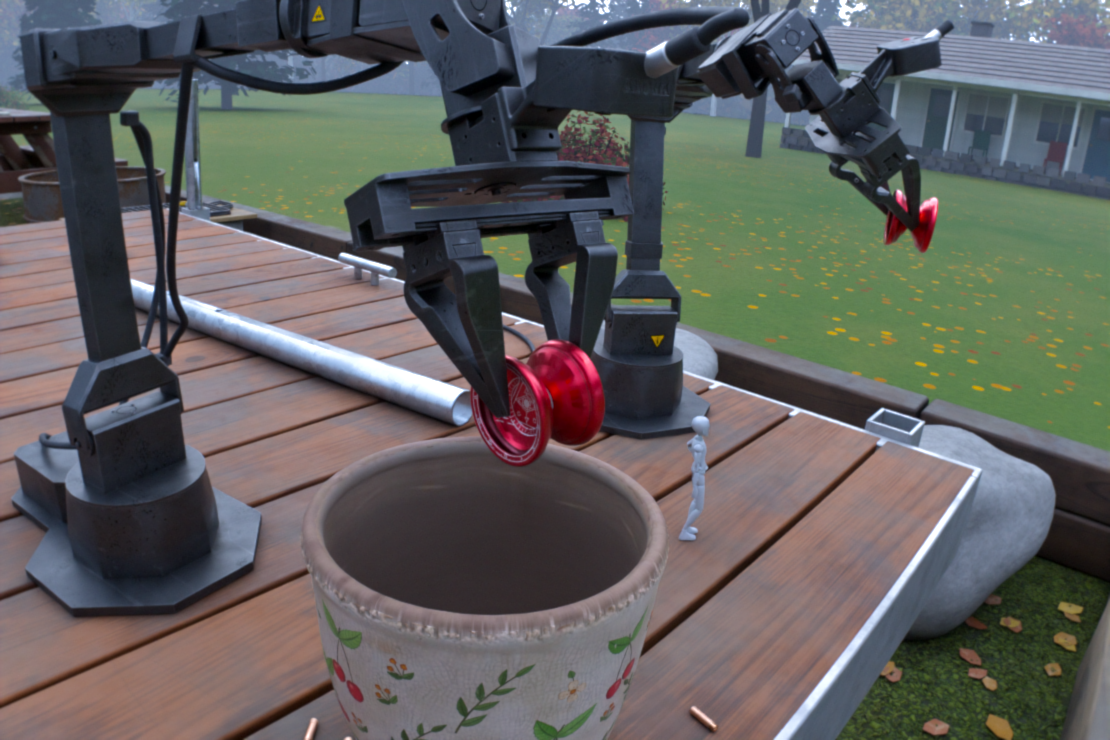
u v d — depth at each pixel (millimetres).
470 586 535
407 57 430
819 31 639
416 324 1367
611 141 6335
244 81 441
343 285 1587
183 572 628
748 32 674
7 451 808
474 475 511
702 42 274
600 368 1025
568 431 390
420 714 358
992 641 1446
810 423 1072
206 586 615
